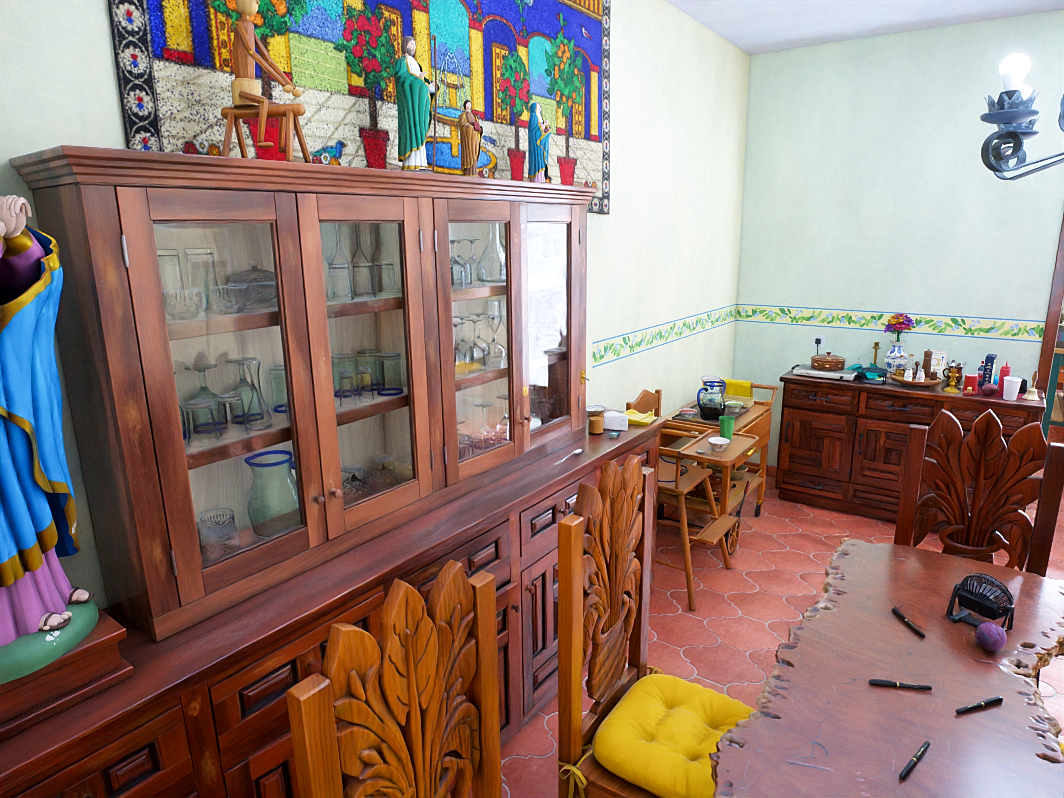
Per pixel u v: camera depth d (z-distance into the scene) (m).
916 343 4.272
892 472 4.080
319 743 1.020
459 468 2.165
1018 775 1.271
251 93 1.514
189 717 1.353
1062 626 1.762
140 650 1.393
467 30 2.282
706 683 2.729
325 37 1.844
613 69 3.101
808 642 1.716
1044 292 3.819
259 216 1.484
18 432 1.112
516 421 2.365
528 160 2.469
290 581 1.673
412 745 1.219
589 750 1.787
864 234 4.321
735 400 4.239
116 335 1.276
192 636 1.442
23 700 1.165
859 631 1.757
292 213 1.550
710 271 4.411
